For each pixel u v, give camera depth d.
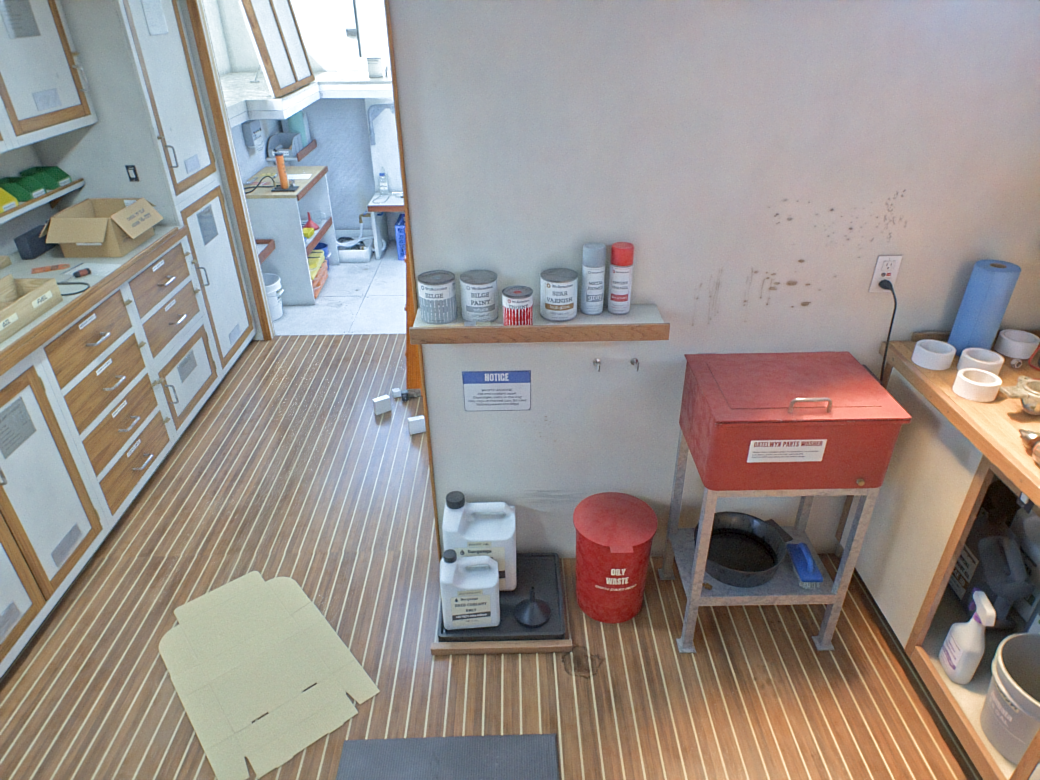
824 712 2.060
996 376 1.866
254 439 3.330
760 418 1.789
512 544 2.309
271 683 2.154
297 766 1.930
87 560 2.546
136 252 2.955
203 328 3.516
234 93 4.260
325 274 5.116
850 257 2.030
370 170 5.671
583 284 1.987
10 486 2.176
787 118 1.830
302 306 4.726
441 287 1.918
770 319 2.127
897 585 2.175
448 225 1.956
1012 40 1.750
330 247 5.360
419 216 1.941
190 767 1.932
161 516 2.849
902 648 2.256
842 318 2.130
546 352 2.169
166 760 1.951
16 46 2.575
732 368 2.019
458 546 2.299
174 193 3.246
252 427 3.421
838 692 2.117
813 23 1.719
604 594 2.277
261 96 4.140
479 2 1.680
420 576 2.543
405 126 1.819
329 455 3.210
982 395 1.837
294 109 4.270
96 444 2.610
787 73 1.775
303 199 5.168
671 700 2.095
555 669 2.192
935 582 1.974
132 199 3.083
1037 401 1.798
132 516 2.851
